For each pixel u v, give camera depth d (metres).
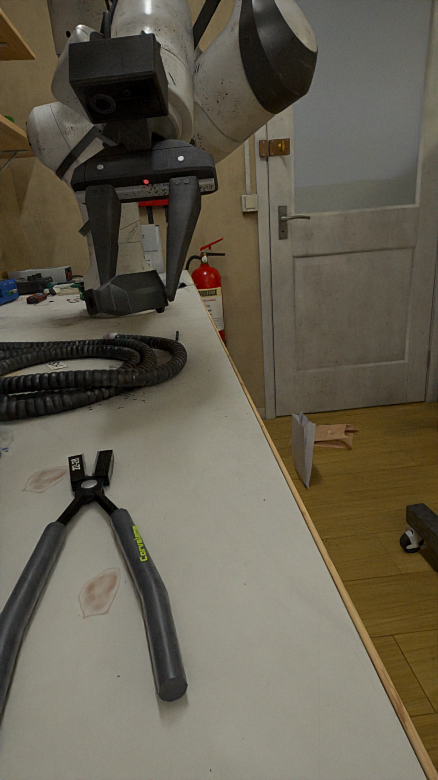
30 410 0.422
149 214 2.105
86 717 0.160
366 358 2.459
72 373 0.436
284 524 0.251
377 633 1.180
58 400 0.430
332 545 1.501
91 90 0.353
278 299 2.308
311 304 2.336
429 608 1.243
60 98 0.429
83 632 0.194
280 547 0.234
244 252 2.218
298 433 1.797
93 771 0.145
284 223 2.191
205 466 0.319
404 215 2.239
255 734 0.151
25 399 0.441
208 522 0.258
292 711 0.157
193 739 0.151
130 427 0.393
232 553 0.232
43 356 0.612
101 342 0.649
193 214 0.401
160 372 0.485
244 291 2.277
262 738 0.150
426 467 1.917
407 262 2.320
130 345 0.612
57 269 1.712
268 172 2.120
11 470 0.336
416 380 2.521
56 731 0.157
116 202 0.419
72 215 2.096
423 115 2.117
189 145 0.414
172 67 0.430
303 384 2.466
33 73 1.919
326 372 2.457
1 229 1.824
